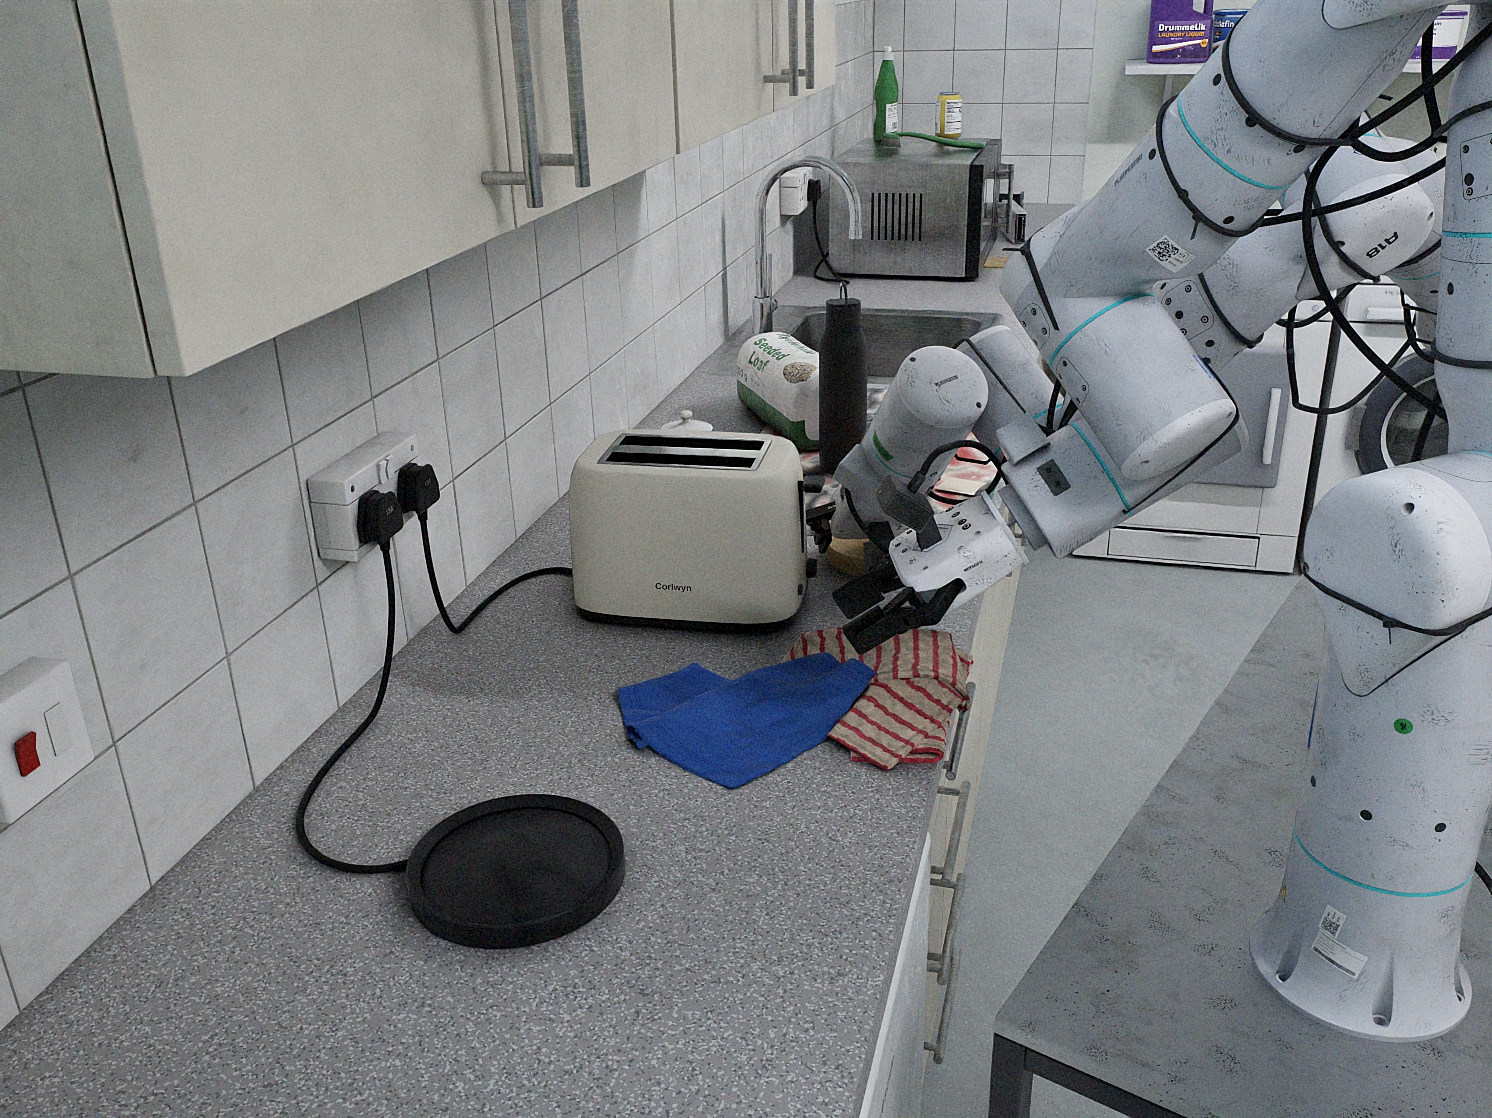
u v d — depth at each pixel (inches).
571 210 73.49
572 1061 36.48
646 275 86.26
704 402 90.57
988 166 120.79
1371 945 37.91
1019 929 93.67
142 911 42.89
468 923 40.52
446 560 62.65
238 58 26.63
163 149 24.76
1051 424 53.51
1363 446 134.89
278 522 49.38
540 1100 35.26
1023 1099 40.50
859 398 74.89
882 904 42.13
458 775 49.58
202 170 25.87
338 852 45.46
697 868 44.08
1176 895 44.44
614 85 46.30
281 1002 38.90
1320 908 38.65
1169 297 49.29
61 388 38.52
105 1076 36.48
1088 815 105.75
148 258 25.05
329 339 51.61
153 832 44.04
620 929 41.41
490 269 64.52
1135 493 43.96
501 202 38.56
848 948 40.31
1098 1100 38.43
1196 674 125.69
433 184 34.64
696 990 38.85
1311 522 35.66
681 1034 37.28
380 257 32.43
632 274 83.75
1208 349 49.12
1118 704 121.12
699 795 47.93
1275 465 138.39
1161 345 40.39
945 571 44.57
